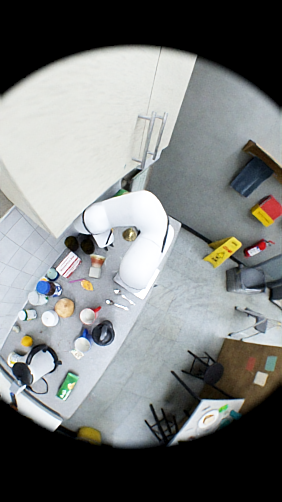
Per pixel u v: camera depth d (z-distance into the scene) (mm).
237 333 1379
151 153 354
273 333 1362
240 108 447
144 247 250
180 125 877
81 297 622
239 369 765
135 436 527
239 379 662
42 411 233
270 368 453
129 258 246
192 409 753
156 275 723
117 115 159
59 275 651
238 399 424
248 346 887
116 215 272
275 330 1392
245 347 916
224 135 736
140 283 257
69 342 502
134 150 298
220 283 1737
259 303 1650
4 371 310
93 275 633
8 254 345
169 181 1530
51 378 376
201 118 719
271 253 1307
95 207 292
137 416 737
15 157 78
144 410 796
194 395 587
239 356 901
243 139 653
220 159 951
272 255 1314
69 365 441
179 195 1629
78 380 407
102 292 653
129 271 240
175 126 909
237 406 373
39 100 54
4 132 50
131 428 614
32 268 513
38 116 67
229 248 1507
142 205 226
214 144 864
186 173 1310
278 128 352
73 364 448
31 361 299
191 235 2057
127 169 335
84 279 654
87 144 158
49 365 367
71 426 498
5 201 260
